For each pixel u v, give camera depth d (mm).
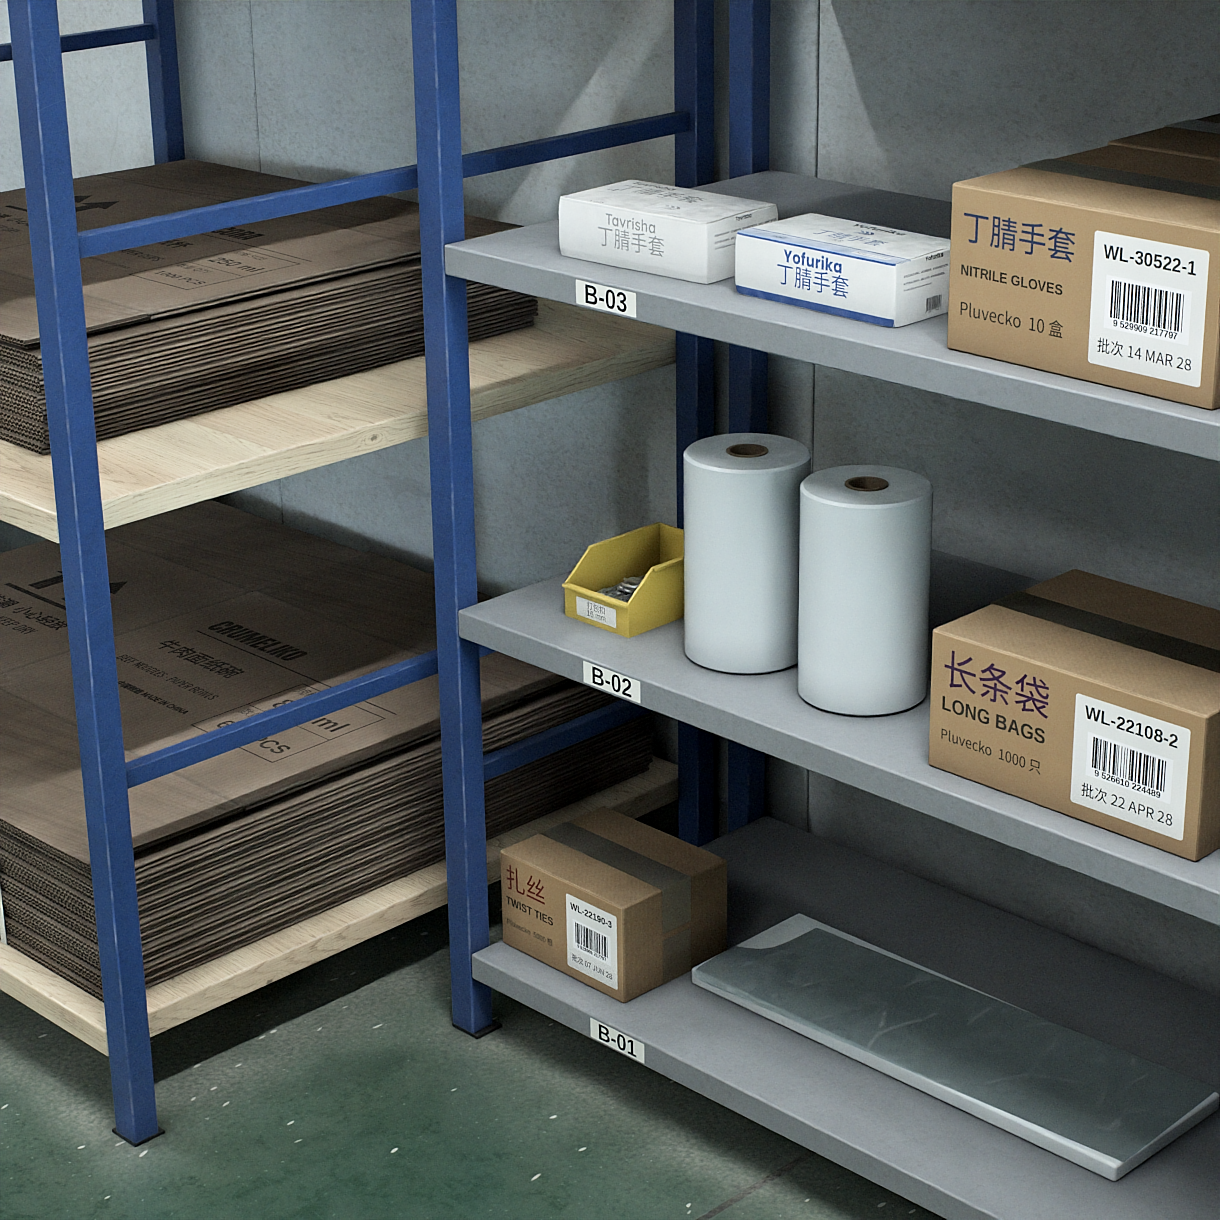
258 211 2863
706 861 3184
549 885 3167
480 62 3647
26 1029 3323
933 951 3232
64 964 3157
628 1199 2950
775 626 2860
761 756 3565
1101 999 3116
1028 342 2408
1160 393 2315
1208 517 2975
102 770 2890
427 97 2871
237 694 3498
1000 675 2546
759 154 3257
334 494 4165
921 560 2726
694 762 3635
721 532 2822
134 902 2970
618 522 3698
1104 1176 2762
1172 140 2596
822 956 3179
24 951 3213
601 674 2920
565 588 3043
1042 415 2380
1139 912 3204
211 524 4162
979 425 3180
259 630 3716
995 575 3159
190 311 3133
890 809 3463
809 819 3580
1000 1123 2851
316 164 3972
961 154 3089
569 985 3166
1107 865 2467
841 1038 3000
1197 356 2276
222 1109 3139
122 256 3333
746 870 3446
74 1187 2989
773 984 3117
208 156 4165
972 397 2433
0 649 3666
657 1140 3062
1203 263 2247
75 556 2802
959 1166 2789
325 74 3899
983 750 2588
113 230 2735
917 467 3269
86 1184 2994
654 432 3595
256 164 4080
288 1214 2933
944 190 3122
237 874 3190
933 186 3132
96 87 4338
